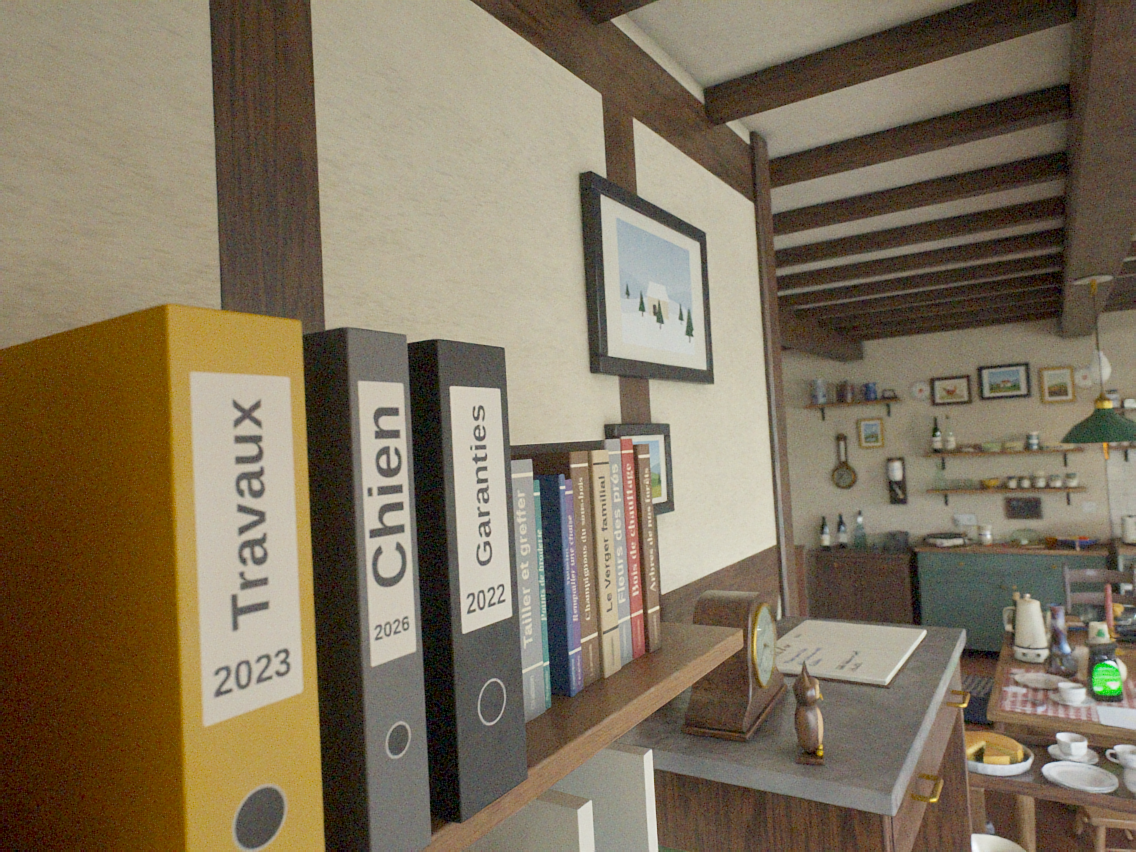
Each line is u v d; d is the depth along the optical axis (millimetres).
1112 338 5778
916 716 1235
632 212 1399
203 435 359
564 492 739
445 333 970
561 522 734
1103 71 1389
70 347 399
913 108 1980
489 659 523
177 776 343
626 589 839
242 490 374
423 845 460
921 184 2573
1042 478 5903
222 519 364
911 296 4667
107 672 378
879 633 1697
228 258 718
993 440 6207
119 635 371
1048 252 3771
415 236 936
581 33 1319
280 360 397
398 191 916
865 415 6746
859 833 1010
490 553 532
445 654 496
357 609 431
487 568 528
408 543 466
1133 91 1482
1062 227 3295
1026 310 5304
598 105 1356
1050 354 5994
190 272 686
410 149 939
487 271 1052
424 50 973
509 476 556
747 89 1739
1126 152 1823
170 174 676
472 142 1044
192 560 351
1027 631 3409
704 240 1673
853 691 1370
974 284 4481
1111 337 5781
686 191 1669
